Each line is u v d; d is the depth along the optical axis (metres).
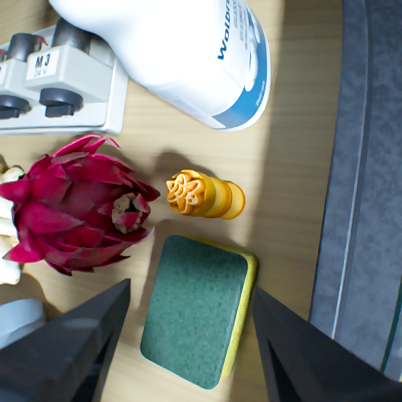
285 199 0.248
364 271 0.187
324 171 0.237
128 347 0.303
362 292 0.187
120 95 0.315
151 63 0.169
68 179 0.234
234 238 0.264
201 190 0.203
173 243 0.252
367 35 0.160
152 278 0.297
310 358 0.084
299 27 0.252
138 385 0.296
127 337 0.305
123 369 0.304
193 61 0.171
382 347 0.179
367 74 0.160
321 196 0.237
